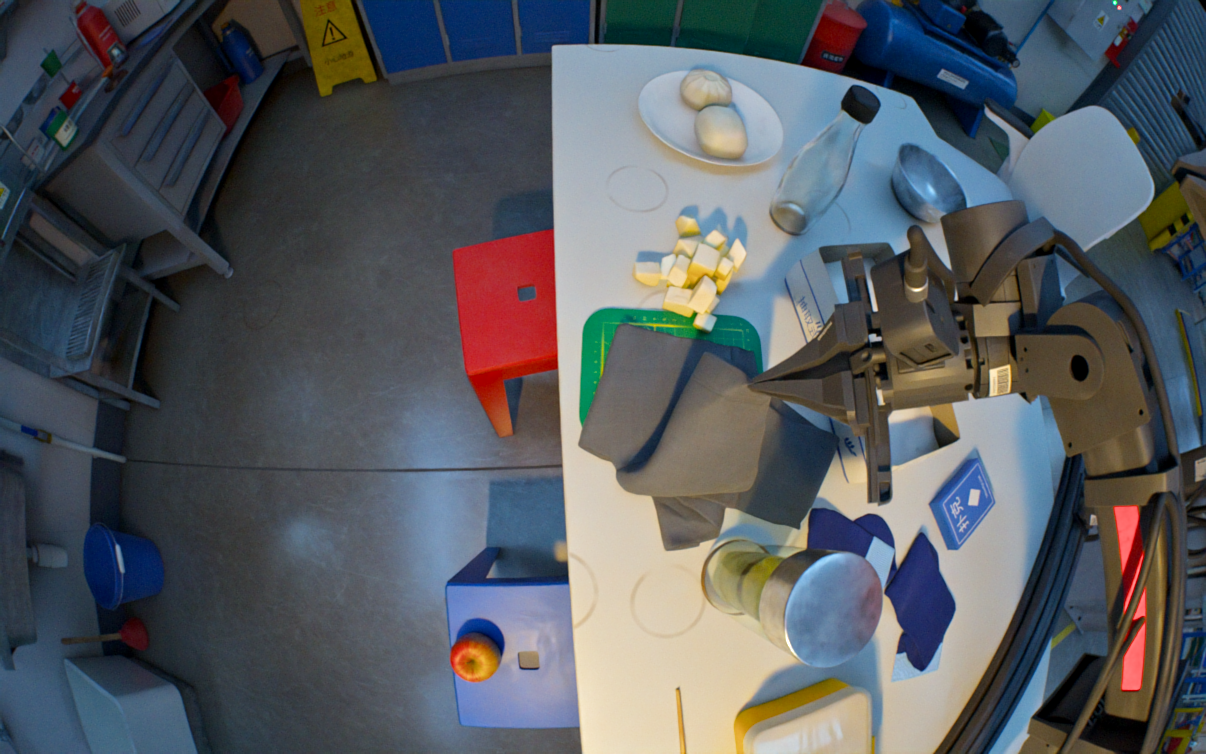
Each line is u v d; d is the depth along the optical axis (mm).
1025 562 366
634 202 475
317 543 1034
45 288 618
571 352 423
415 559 1041
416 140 1426
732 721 328
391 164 1391
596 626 355
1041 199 806
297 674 916
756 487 384
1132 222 1879
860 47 1423
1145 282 1625
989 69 1230
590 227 463
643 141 504
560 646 602
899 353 173
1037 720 114
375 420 1138
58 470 690
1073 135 594
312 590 995
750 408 320
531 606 618
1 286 390
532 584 630
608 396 392
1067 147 631
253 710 855
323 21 1216
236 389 1143
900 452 373
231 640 918
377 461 1107
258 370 1163
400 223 1316
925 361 182
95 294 709
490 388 799
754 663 346
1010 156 879
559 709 571
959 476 384
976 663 332
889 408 235
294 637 949
